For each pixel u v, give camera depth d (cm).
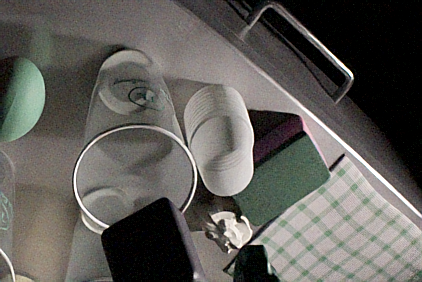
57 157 54.6
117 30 45.8
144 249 14.6
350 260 58.1
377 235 55.3
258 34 54.0
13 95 44.4
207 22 44.8
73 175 39.2
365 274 59.2
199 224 57.6
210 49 45.6
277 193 49.7
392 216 53.4
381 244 56.0
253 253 26.4
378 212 53.3
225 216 52.8
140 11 44.5
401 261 57.2
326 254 57.9
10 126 45.7
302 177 48.2
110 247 15.1
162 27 45.1
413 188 58.7
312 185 48.6
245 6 58.4
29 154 54.9
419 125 141.9
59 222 59.9
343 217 54.4
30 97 44.8
